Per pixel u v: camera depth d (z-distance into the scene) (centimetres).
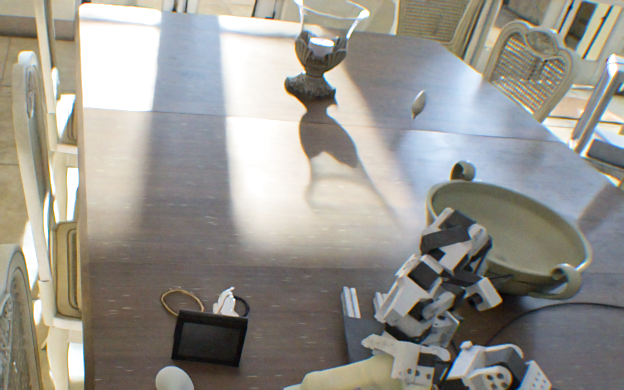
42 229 124.2
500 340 107.6
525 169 164.2
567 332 111.8
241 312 104.7
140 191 130.0
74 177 273.9
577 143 329.3
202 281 109.7
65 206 217.6
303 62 177.7
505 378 58.4
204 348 93.6
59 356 147.0
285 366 96.2
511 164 165.4
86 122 151.2
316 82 181.2
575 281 100.8
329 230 127.9
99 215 121.3
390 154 159.7
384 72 208.7
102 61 182.9
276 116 168.4
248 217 127.7
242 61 198.2
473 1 301.2
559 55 206.6
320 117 171.9
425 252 81.3
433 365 57.4
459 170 131.7
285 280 113.0
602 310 118.6
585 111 342.2
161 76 179.7
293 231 125.8
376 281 116.4
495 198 129.5
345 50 173.2
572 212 148.8
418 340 88.3
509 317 113.0
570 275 101.2
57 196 214.4
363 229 129.9
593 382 102.1
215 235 121.2
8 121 306.6
